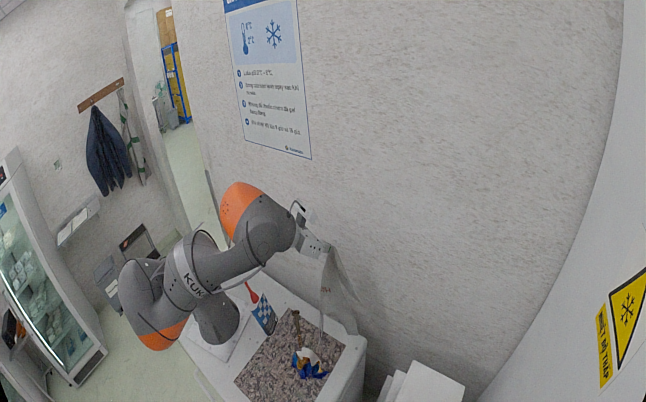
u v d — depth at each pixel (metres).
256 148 1.158
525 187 0.538
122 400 1.409
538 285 0.595
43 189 1.369
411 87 0.641
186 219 2.837
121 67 1.990
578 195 0.432
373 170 0.829
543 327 0.526
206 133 1.405
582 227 0.417
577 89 0.357
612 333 0.190
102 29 1.664
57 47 1.243
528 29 0.393
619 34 0.216
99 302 2.073
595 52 0.288
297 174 1.061
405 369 1.212
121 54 1.949
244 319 1.177
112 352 1.741
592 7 0.252
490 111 0.533
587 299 0.320
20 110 0.984
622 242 0.222
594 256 0.329
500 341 0.766
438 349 0.994
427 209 0.764
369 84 0.711
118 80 1.986
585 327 0.296
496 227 0.635
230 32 0.944
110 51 1.822
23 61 0.897
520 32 0.409
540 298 0.601
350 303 1.231
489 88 0.513
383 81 0.682
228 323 1.093
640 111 0.172
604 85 0.296
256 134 1.112
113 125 1.914
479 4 0.445
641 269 0.145
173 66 5.953
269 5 0.782
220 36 0.992
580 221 0.444
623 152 0.243
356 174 0.878
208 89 1.210
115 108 2.038
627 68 0.204
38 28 0.965
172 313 0.532
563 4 0.307
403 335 1.095
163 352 1.847
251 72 0.970
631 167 0.211
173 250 0.554
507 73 0.469
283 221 0.644
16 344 0.726
